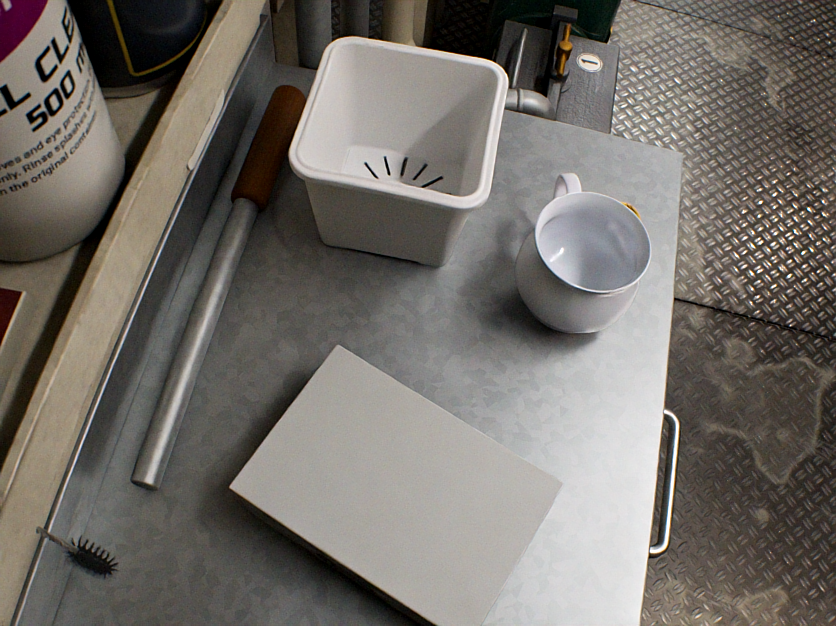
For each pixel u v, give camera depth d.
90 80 0.224
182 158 0.282
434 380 0.609
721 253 1.748
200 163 0.607
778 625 1.409
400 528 0.510
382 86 0.626
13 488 0.210
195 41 0.287
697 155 1.864
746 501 1.508
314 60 0.729
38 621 0.486
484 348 0.623
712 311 1.682
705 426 1.568
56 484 0.486
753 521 1.491
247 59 0.655
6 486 0.208
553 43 1.386
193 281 0.629
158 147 0.259
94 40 0.258
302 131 0.552
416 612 0.489
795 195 1.840
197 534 0.547
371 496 0.517
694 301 1.688
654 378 0.624
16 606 0.459
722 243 1.759
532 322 0.636
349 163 0.681
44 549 0.477
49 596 0.497
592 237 0.643
